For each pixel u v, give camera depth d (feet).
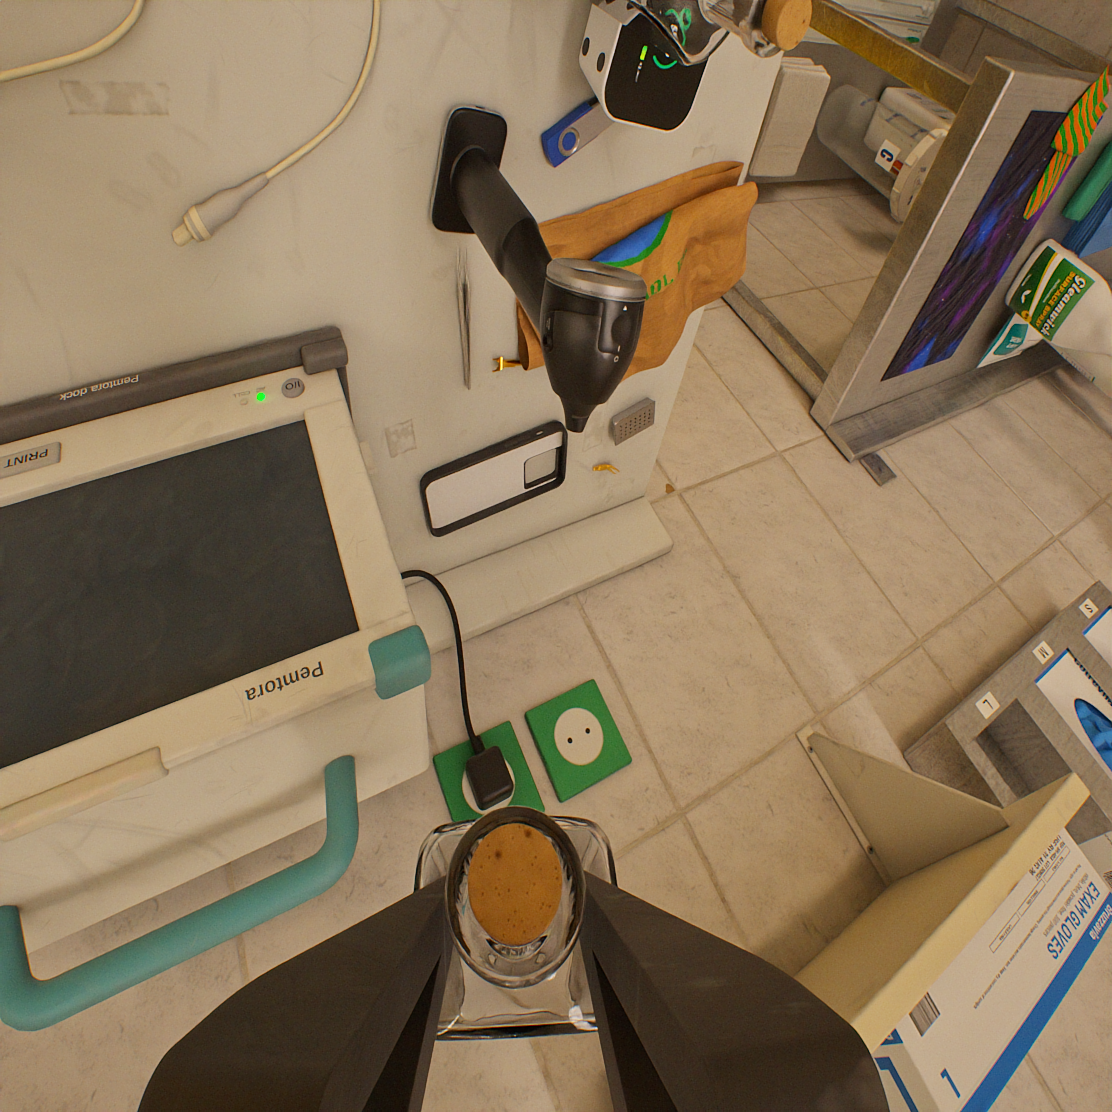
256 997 0.225
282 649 0.908
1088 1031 1.564
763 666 2.145
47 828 0.760
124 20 0.780
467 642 2.035
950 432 3.163
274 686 0.853
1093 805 1.788
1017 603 2.507
